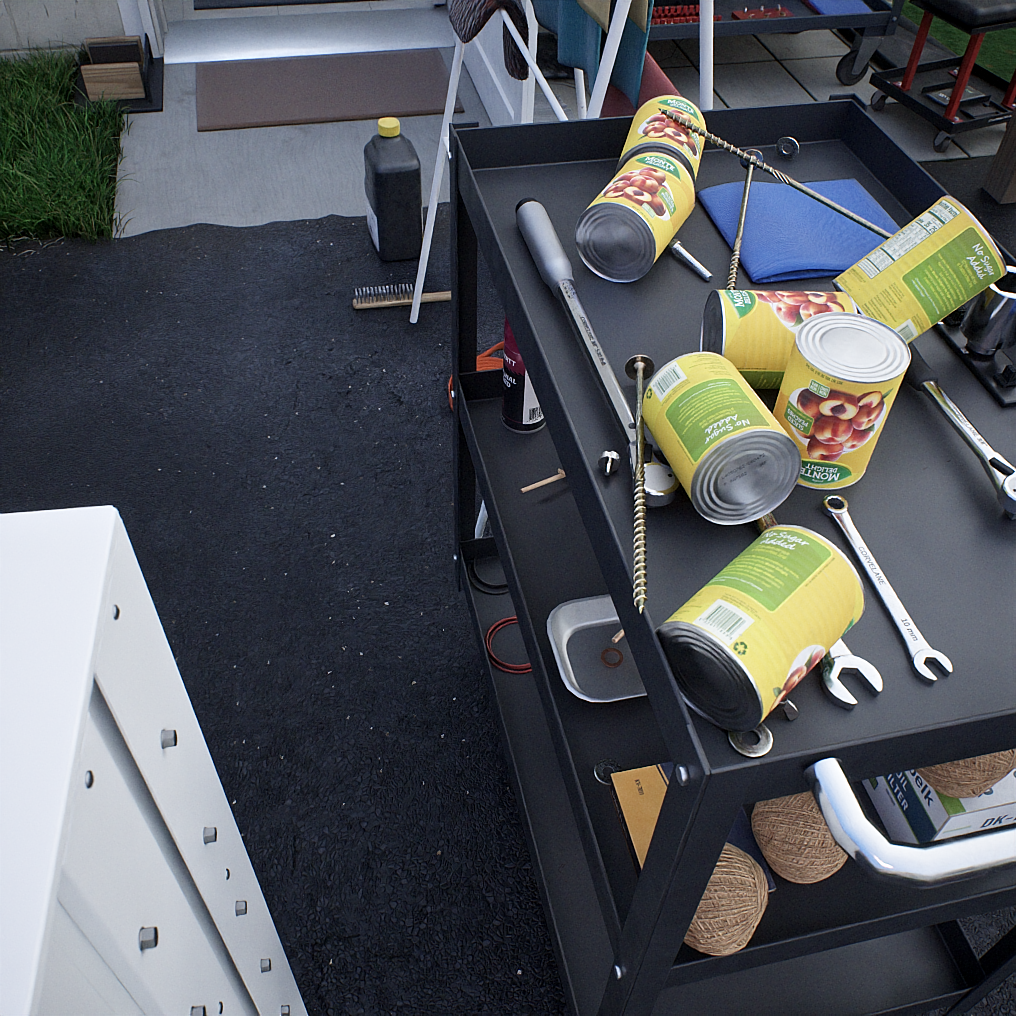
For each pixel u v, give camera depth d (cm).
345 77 294.6
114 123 266.3
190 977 53.4
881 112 291.3
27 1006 31.7
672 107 96.2
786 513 69.9
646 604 63.9
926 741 54.2
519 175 101.2
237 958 67.1
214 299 217.6
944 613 64.2
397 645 156.4
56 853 35.2
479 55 278.9
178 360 202.9
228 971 68.7
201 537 170.5
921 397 79.1
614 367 80.4
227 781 139.7
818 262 90.0
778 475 65.0
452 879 131.2
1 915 33.6
